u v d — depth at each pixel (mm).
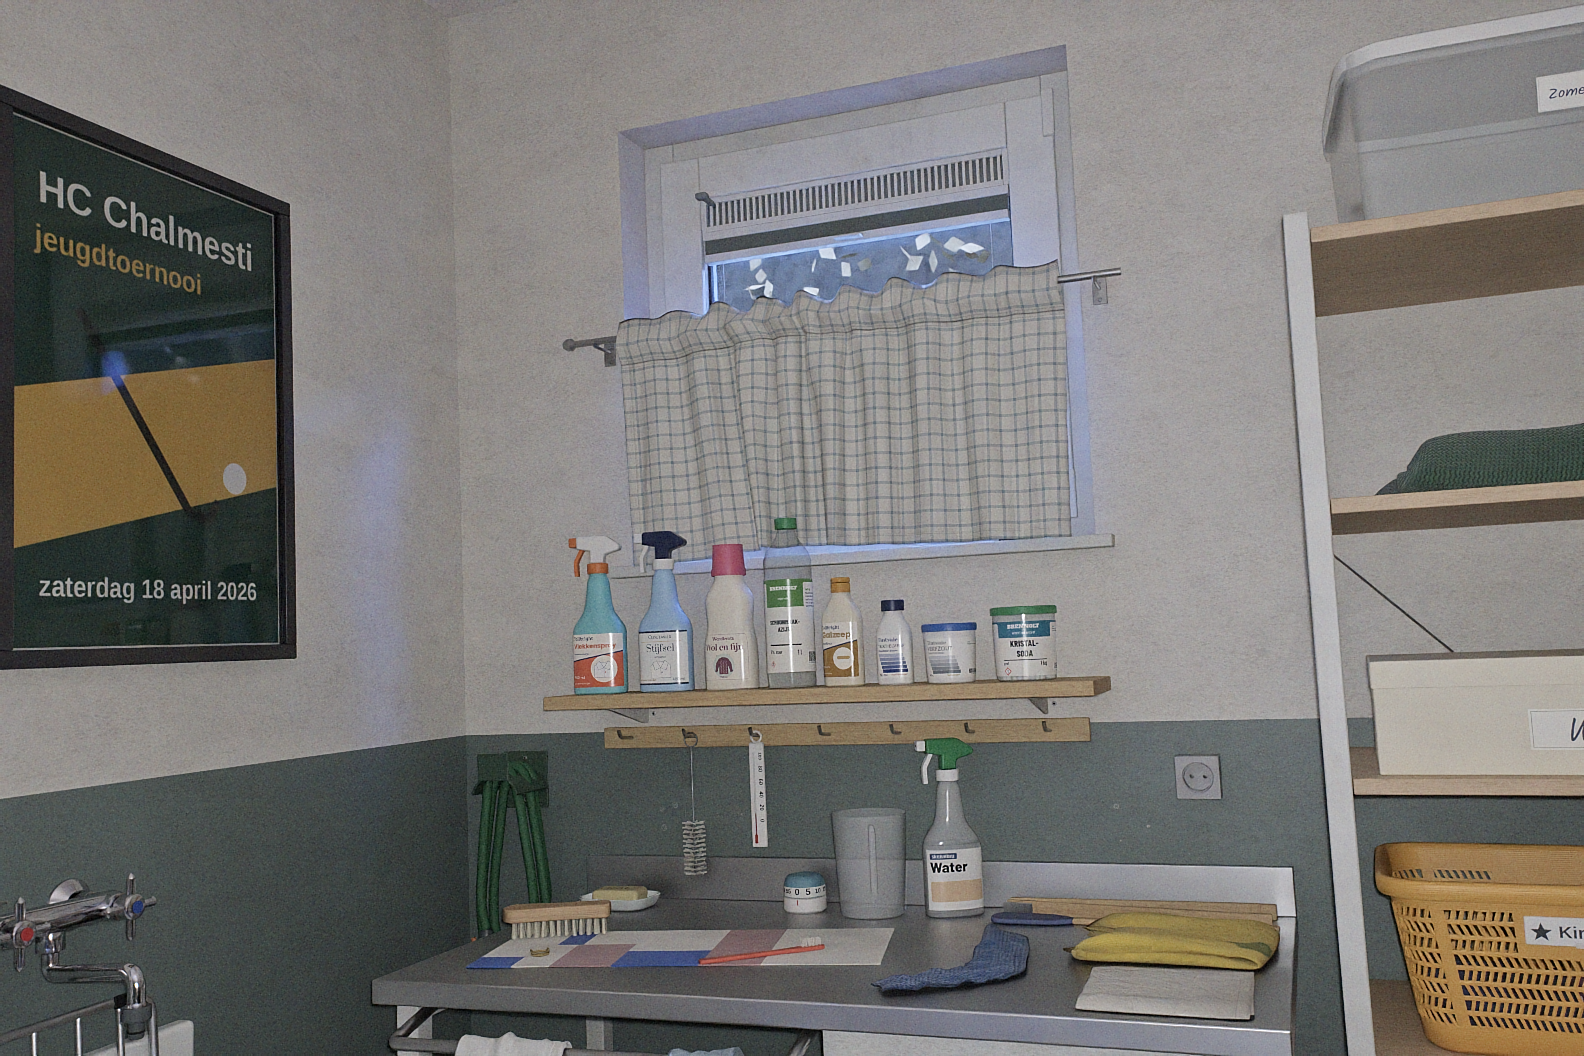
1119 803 2089
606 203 2473
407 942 2309
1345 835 1564
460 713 2495
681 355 2342
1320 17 2059
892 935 1960
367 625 2267
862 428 2222
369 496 2296
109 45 1858
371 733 2258
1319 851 1986
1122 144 2151
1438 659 1589
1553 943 1539
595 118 2492
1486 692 1560
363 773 2233
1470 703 1566
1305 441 1606
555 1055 1665
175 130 1955
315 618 2151
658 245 2543
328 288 2237
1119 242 2143
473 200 2575
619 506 2425
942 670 2064
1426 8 2009
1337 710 1575
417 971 1871
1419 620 1959
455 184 2591
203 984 1893
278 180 2145
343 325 2265
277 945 2028
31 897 1656
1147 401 2112
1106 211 2153
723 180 2484
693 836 2295
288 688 2084
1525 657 1547
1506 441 1600
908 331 2196
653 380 2344
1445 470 1591
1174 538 2085
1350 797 1565
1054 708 2132
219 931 1925
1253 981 1626
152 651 1818
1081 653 2123
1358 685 1982
